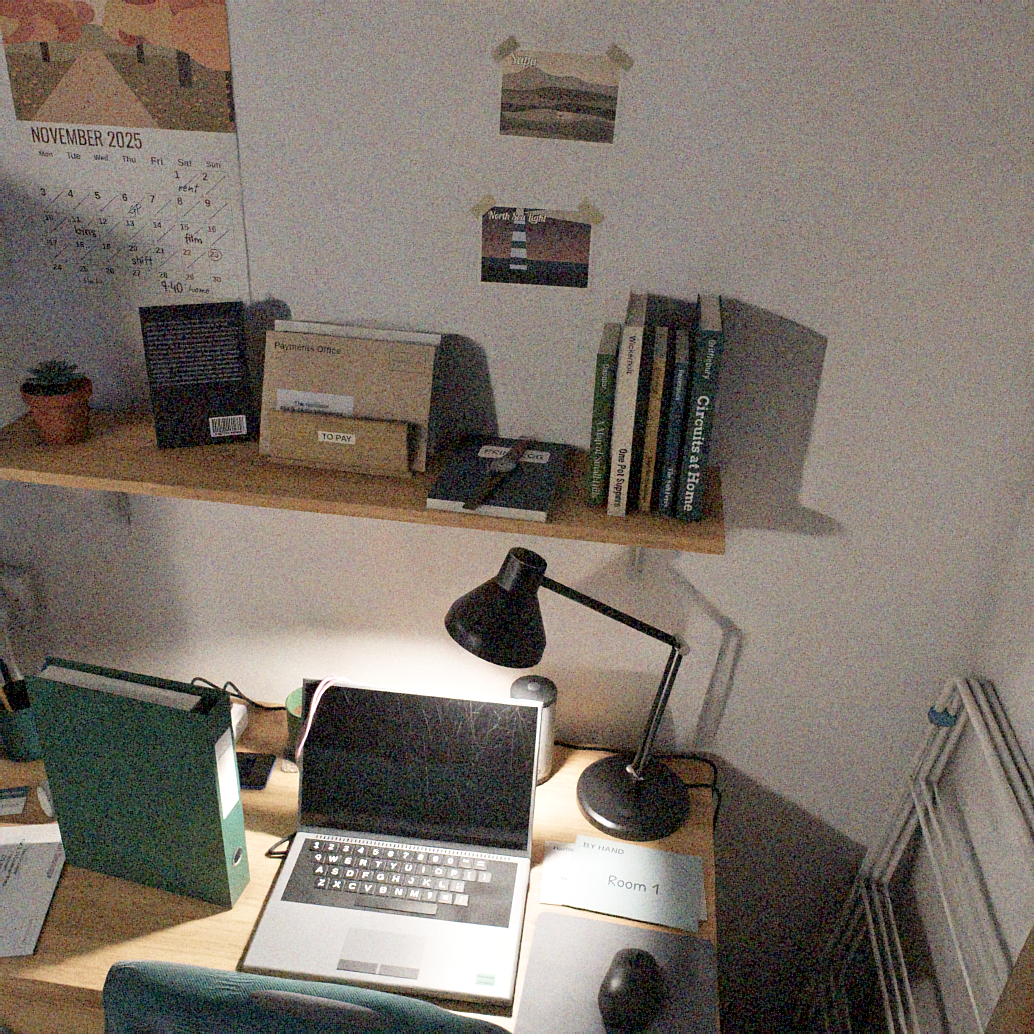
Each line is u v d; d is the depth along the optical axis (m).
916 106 1.148
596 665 1.564
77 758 1.254
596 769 1.535
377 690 1.358
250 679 1.683
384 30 1.197
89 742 1.234
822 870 1.682
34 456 1.330
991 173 1.167
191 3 1.214
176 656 1.685
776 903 1.732
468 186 1.264
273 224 1.324
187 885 1.305
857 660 1.489
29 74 1.282
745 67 1.156
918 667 1.479
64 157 1.324
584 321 1.320
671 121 1.194
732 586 1.465
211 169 1.302
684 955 1.259
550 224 1.268
